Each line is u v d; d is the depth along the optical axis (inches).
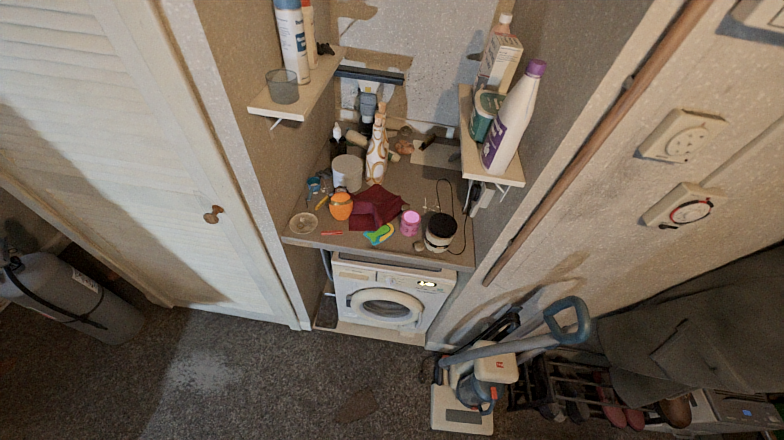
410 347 63.21
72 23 18.69
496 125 23.93
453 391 55.47
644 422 47.89
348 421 53.51
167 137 25.17
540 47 27.38
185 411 51.87
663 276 32.24
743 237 25.95
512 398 56.13
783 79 15.94
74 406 50.45
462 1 38.38
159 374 55.11
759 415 43.31
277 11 22.91
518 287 38.25
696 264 29.85
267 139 29.12
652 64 15.49
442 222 35.02
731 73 16.12
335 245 36.41
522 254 32.40
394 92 49.47
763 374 24.44
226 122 23.51
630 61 16.42
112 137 26.35
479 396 43.42
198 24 17.89
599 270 32.91
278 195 34.10
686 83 16.87
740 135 18.79
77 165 30.14
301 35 24.53
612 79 17.29
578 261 32.08
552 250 31.13
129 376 54.34
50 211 37.45
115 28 18.37
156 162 28.20
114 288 64.76
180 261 45.19
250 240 35.72
